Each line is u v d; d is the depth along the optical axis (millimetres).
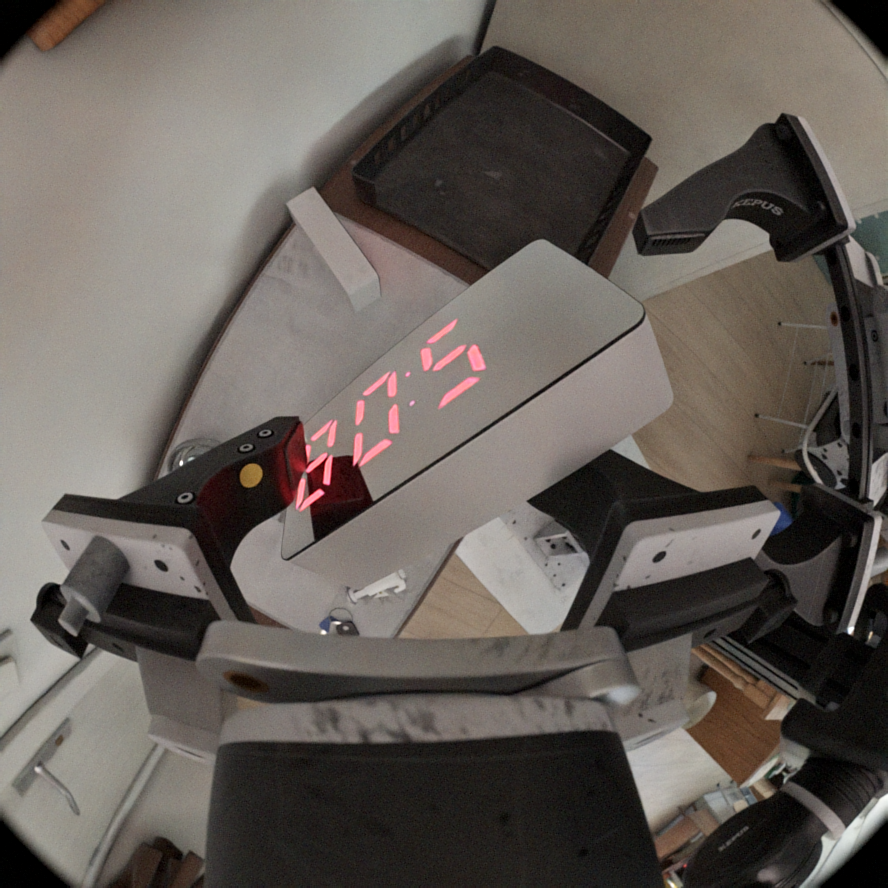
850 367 71
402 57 263
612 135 356
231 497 88
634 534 54
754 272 1323
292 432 109
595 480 93
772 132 54
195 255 242
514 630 1257
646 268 684
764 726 845
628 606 55
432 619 1214
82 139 72
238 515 91
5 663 95
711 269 550
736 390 1330
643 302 1239
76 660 240
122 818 349
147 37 52
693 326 1277
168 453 330
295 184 308
